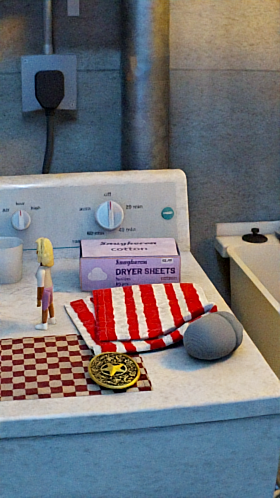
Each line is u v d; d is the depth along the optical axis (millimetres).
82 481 849
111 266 1141
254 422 860
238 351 957
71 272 1236
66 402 832
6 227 1286
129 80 1397
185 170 1581
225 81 1524
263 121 1570
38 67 1406
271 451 882
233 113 1553
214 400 838
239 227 1616
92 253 1152
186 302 1067
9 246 1217
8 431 802
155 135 1432
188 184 1594
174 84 1509
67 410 816
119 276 1148
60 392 852
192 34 1476
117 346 944
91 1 1417
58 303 1109
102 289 1131
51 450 825
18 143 1498
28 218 1274
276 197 1640
